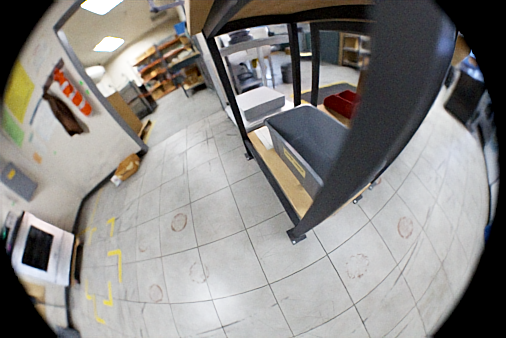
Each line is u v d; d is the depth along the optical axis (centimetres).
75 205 122.5
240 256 59.1
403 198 45.6
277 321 33.6
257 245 60.9
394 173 56.6
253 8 23.2
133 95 262.2
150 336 26.8
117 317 31.1
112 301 40.3
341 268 41.4
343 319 24.4
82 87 59.7
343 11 16.8
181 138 148.5
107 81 279.7
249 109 99.0
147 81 390.1
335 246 49.0
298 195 52.4
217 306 43.2
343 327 21.4
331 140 53.3
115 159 139.0
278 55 398.5
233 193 84.1
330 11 20.2
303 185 51.9
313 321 29.1
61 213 85.4
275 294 43.1
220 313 40.5
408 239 32.0
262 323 34.3
